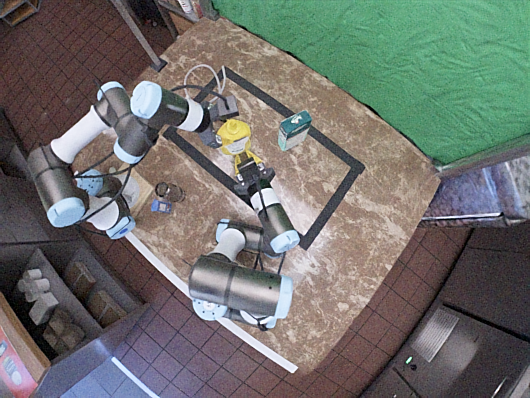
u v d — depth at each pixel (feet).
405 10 1.429
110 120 1.298
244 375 4.510
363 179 2.643
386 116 2.679
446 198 3.155
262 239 1.834
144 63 5.679
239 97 2.783
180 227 2.537
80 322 3.112
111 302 4.213
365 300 2.432
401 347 4.615
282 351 2.335
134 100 1.150
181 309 4.733
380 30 1.743
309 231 2.547
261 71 2.845
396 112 2.483
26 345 1.823
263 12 2.471
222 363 4.548
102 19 6.012
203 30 2.958
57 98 5.535
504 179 2.097
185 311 4.729
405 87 2.106
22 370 1.755
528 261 2.962
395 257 2.508
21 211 3.447
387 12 1.544
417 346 4.042
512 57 1.127
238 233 1.762
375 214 2.583
